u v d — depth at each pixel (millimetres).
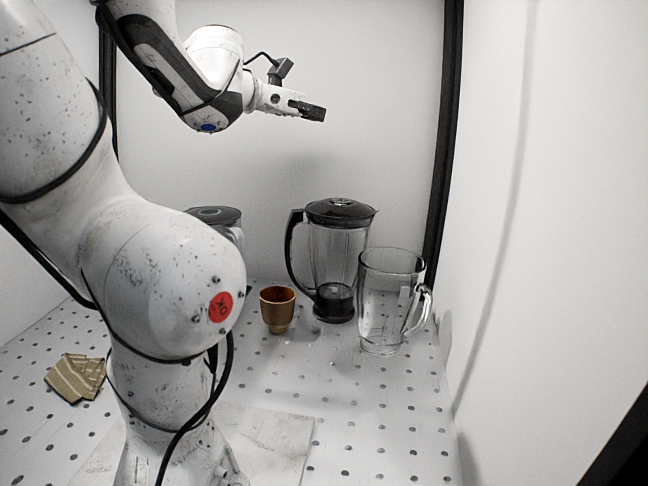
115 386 310
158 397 309
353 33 771
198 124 496
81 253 261
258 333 800
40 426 466
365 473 470
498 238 485
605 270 223
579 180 268
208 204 994
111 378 308
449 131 797
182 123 916
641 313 179
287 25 784
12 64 149
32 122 165
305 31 785
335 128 867
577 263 267
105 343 707
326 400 627
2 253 626
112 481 393
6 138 159
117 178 292
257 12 779
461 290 660
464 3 662
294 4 760
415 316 890
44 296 765
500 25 454
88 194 264
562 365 267
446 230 846
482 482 377
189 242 234
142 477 326
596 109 236
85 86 201
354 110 843
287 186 941
